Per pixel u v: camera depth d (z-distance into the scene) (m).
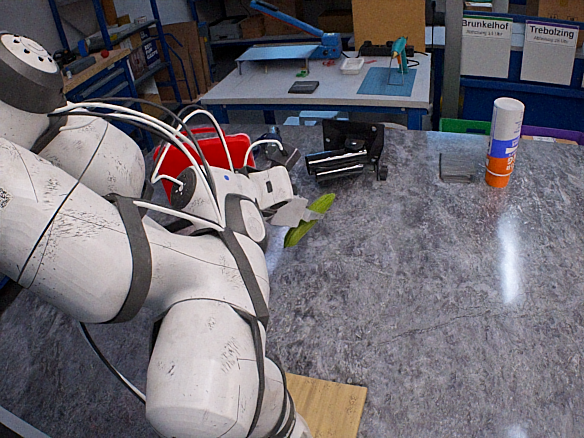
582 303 0.735
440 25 4.108
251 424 0.346
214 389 0.314
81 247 0.300
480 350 0.707
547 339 0.691
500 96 2.137
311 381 0.701
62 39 2.719
